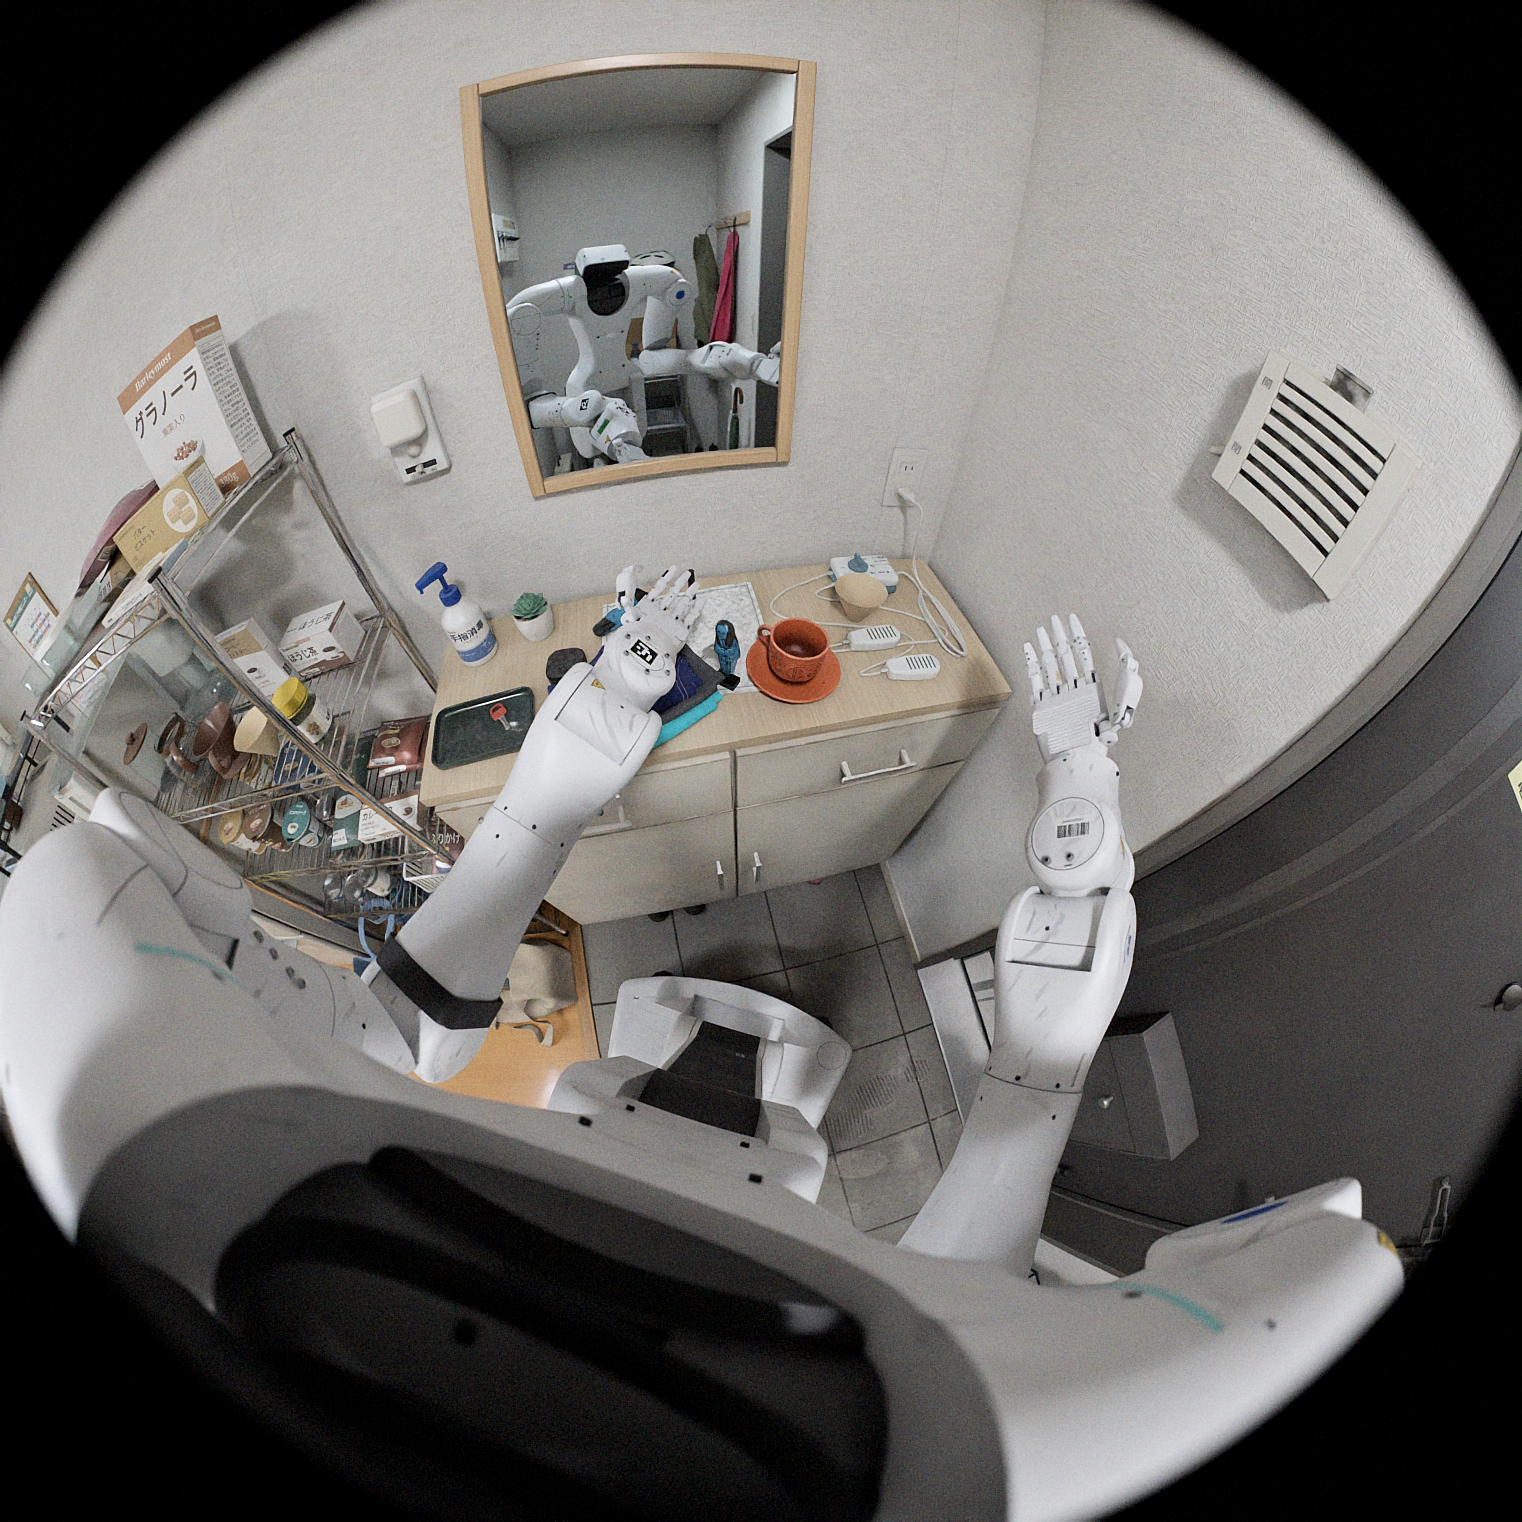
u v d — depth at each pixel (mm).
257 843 665
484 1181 71
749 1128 340
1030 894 327
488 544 665
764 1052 716
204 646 260
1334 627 204
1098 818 288
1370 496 115
